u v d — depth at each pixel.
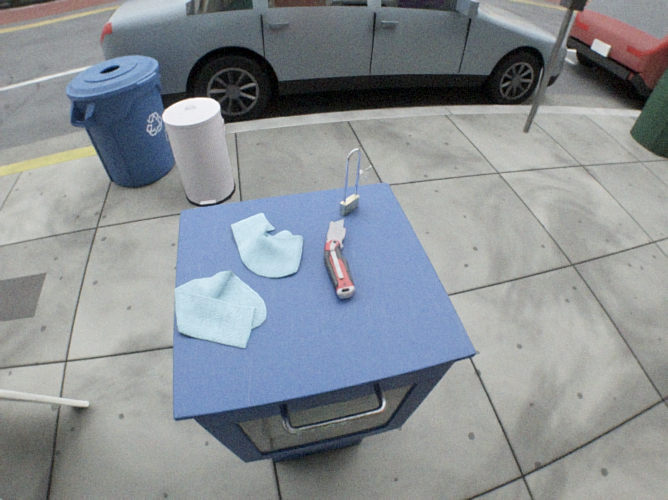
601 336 1.557
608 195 2.353
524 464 1.181
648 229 2.119
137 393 1.339
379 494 1.132
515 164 2.533
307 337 0.486
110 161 2.044
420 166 2.445
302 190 2.227
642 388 1.356
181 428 1.261
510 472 1.165
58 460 1.114
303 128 2.741
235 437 0.570
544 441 1.236
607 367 1.442
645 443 1.188
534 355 1.501
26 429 1.173
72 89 1.692
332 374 0.451
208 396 0.424
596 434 1.235
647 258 1.927
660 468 1.119
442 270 1.828
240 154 2.482
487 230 2.040
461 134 2.782
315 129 2.735
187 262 0.567
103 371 1.388
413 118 2.921
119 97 1.732
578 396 1.357
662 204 2.335
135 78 1.755
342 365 0.459
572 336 1.563
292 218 0.642
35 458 1.104
